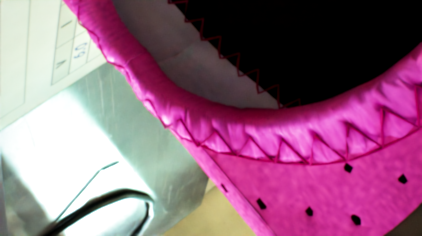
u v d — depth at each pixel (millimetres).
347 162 166
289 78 208
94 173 764
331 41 200
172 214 1220
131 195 912
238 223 2143
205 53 216
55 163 664
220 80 215
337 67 202
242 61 212
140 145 792
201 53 216
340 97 161
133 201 971
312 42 203
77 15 201
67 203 785
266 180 184
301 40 204
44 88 518
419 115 151
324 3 198
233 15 211
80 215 837
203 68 216
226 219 2144
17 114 522
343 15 197
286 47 207
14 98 499
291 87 208
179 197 1146
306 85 207
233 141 184
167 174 976
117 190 876
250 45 211
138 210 1032
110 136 705
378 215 167
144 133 768
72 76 533
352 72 200
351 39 198
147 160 858
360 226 172
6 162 587
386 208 165
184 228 2131
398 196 162
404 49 192
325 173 172
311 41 203
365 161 163
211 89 214
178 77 212
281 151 177
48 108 559
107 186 834
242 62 212
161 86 194
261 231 190
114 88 615
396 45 193
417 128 153
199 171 1091
